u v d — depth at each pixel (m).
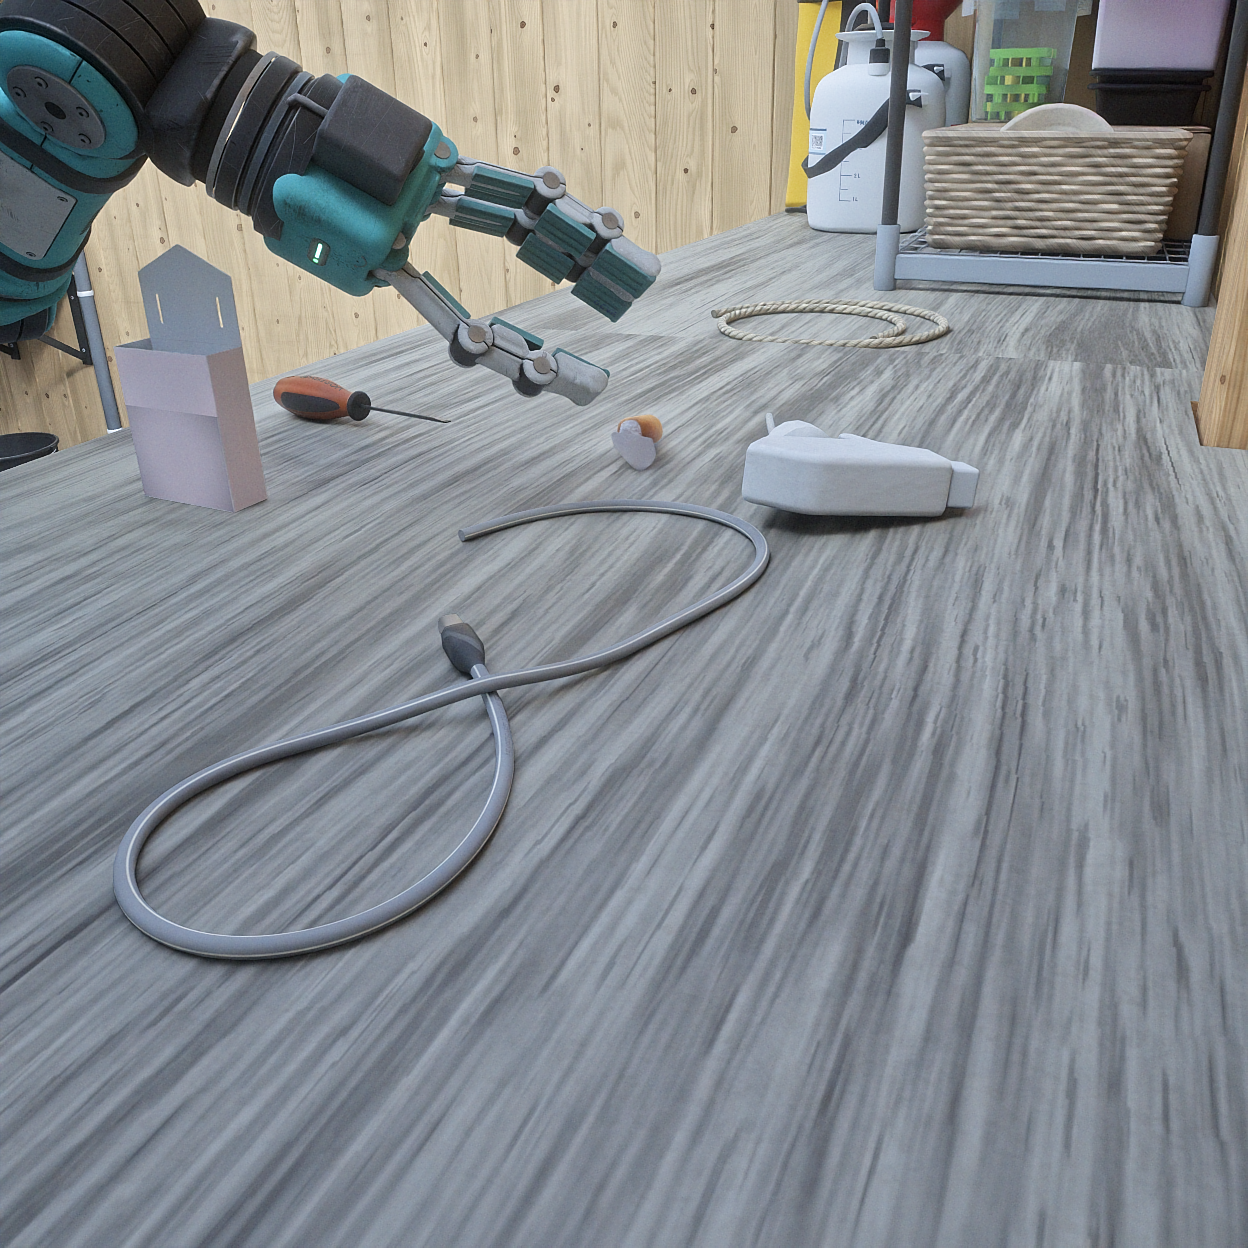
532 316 1.051
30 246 0.526
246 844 0.290
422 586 0.443
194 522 0.518
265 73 0.411
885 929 0.255
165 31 0.405
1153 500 0.517
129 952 0.253
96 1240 0.187
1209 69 1.197
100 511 0.536
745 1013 0.233
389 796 0.309
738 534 0.487
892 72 1.061
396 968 0.247
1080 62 1.791
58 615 0.425
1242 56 0.945
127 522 0.520
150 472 0.546
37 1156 0.202
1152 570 0.441
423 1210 0.192
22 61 0.389
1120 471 0.557
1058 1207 0.189
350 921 0.254
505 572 0.454
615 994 0.239
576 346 0.866
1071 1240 0.183
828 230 1.647
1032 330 0.944
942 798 0.302
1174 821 0.290
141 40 0.397
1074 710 0.343
